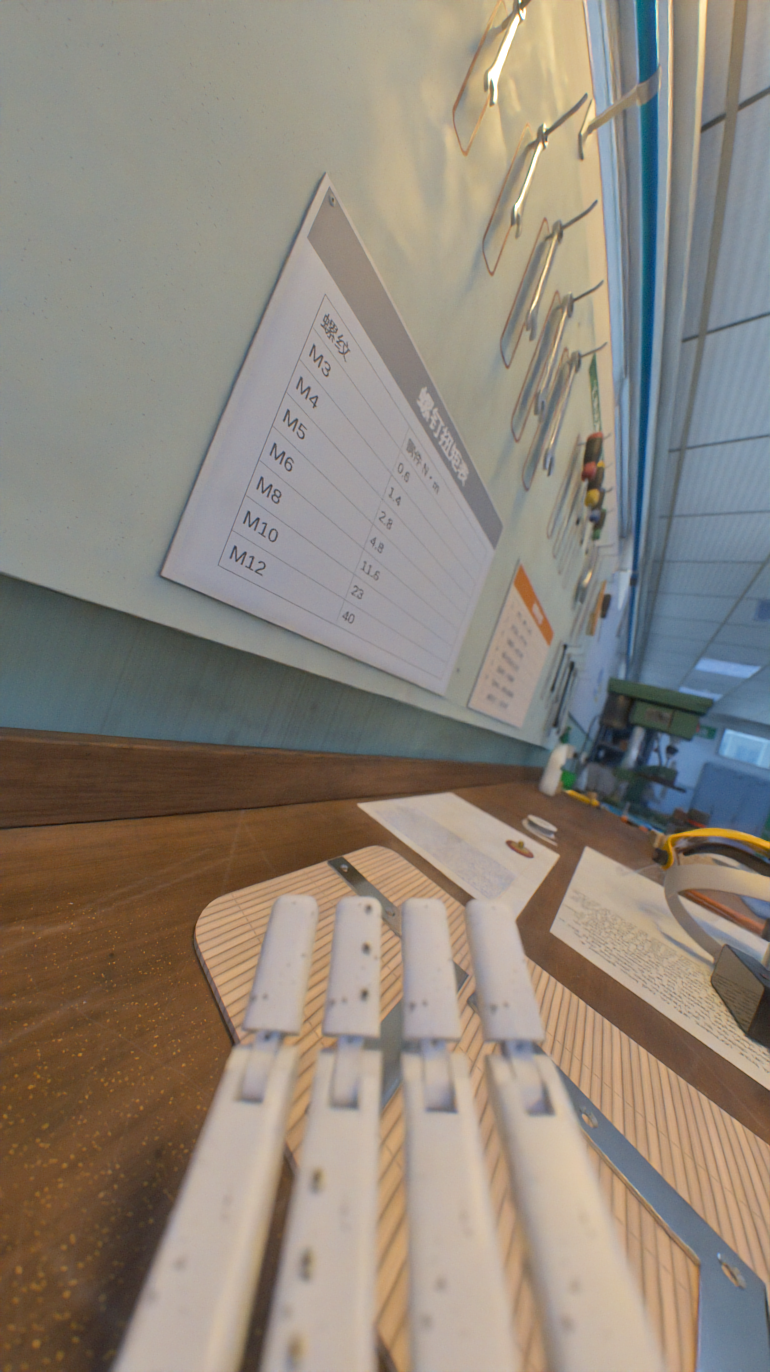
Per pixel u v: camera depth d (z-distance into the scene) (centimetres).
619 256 90.4
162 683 23.6
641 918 36.4
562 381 51.7
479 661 55.4
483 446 39.7
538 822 58.3
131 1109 9.6
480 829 47.6
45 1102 9.0
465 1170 5.0
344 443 25.1
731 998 24.7
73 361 14.2
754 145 75.3
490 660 58.0
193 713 25.8
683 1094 15.8
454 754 66.7
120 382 15.5
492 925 8.4
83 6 11.3
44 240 12.6
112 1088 9.8
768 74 65.3
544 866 42.0
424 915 8.7
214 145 15.3
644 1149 12.7
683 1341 7.9
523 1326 7.6
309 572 25.9
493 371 37.3
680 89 66.1
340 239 20.7
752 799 515.8
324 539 26.1
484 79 23.7
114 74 12.4
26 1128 8.4
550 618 80.7
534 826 58.1
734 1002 24.3
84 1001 11.8
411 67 21.1
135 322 15.3
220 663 26.4
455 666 49.4
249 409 19.7
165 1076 10.6
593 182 50.0
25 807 18.2
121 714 22.2
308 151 18.3
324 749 38.0
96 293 14.1
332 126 18.8
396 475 30.0
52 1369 5.5
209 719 26.9
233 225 16.9
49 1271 6.5
